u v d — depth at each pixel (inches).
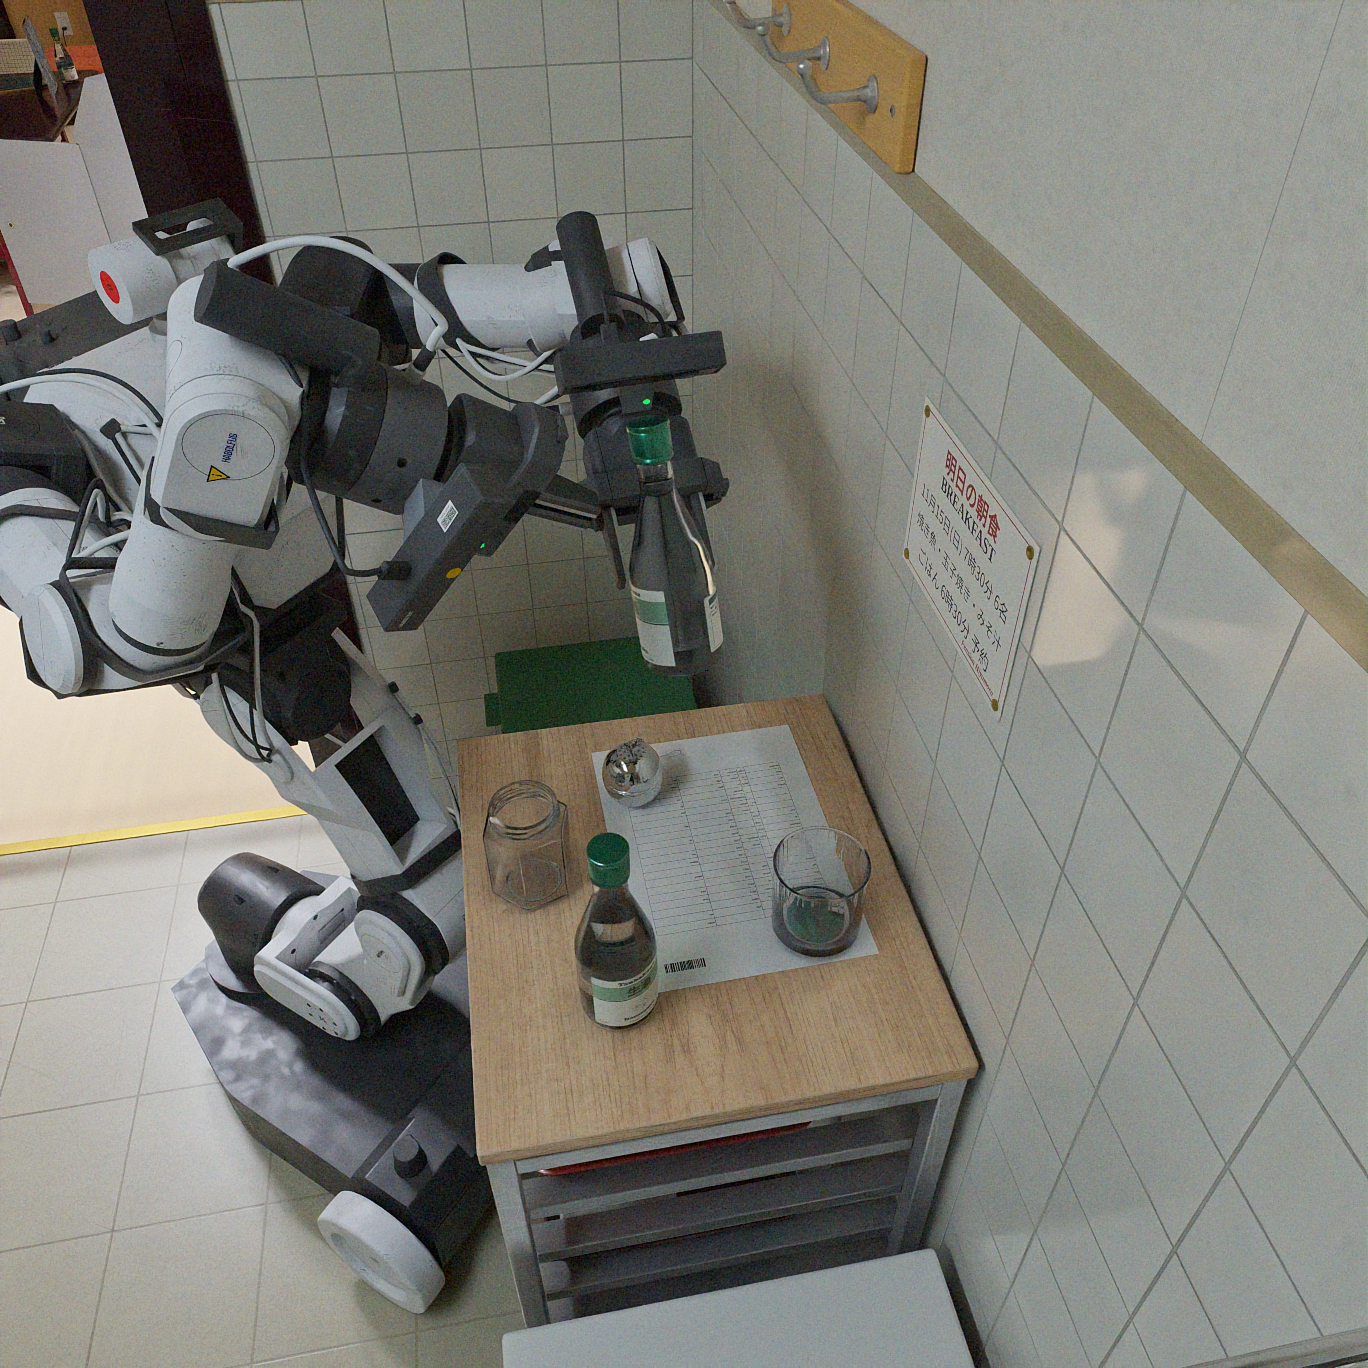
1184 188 20.82
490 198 64.38
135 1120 74.31
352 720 86.33
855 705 46.05
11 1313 65.47
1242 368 19.84
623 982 34.92
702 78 59.92
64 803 95.56
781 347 50.66
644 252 36.79
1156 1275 26.94
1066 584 27.15
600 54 60.74
